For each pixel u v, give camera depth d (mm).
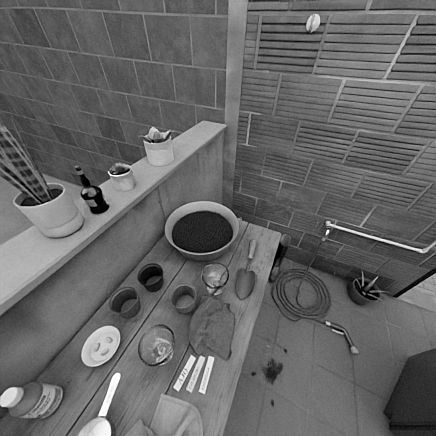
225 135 1409
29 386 490
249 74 1116
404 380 1264
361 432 1147
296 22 920
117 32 1280
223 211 1026
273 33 975
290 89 1084
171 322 713
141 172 875
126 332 685
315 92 1049
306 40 942
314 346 1435
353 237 1511
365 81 949
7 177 458
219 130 1275
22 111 2226
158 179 846
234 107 1263
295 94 1089
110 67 1451
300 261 1924
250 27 993
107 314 726
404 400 1137
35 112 2144
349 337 1455
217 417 545
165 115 1515
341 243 1597
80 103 1795
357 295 1585
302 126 1174
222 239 911
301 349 1418
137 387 584
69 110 1911
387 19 818
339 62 944
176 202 1086
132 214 790
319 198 1422
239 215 1860
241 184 1630
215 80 1217
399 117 982
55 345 647
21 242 579
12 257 542
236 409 1188
